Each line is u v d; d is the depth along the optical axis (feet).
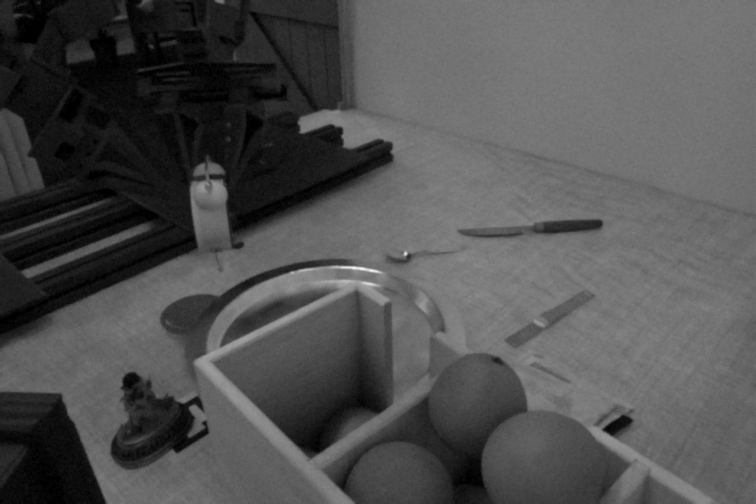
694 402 2.155
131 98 14.352
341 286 2.243
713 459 1.943
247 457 1.098
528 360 2.347
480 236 3.196
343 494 0.884
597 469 0.829
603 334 2.488
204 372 1.117
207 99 2.071
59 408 1.142
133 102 14.080
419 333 2.000
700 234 3.167
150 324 2.608
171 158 3.722
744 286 2.758
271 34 7.622
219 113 3.531
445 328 1.945
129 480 1.920
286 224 3.354
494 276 2.870
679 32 3.229
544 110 3.935
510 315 2.609
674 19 3.221
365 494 0.895
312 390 1.363
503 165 3.989
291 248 3.131
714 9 3.081
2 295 2.544
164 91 2.017
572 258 2.992
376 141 4.035
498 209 3.455
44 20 15.646
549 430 0.838
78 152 1.642
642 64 3.418
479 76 4.165
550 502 0.800
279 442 0.969
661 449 1.981
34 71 1.636
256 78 2.032
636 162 3.659
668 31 3.263
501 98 4.115
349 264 2.287
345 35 4.772
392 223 3.339
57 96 1.677
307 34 7.152
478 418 0.937
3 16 15.096
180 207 3.213
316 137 4.131
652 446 1.993
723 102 3.217
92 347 2.484
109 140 1.656
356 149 3.920
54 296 2.699
